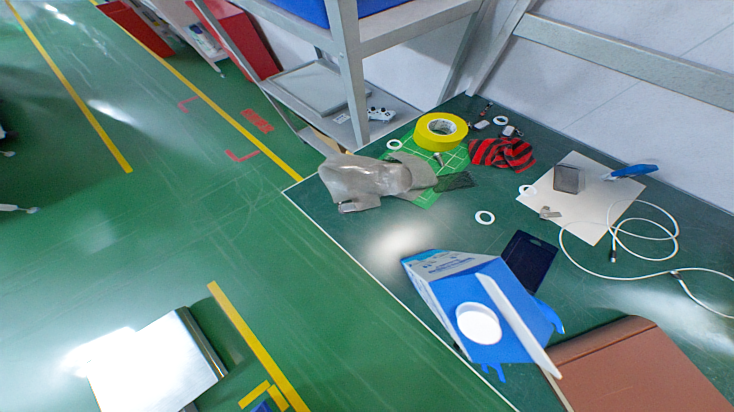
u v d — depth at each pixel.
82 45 2.005
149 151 1.393
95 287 1.002
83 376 0.846
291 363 0.865
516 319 0.115
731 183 0.386
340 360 0.870
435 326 0.324
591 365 0.276
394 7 0.355
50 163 1.348
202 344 0.853
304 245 1.096
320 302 0.971
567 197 0.428
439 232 0.394
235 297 0.981
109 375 0.789
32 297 0.982
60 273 1.032
